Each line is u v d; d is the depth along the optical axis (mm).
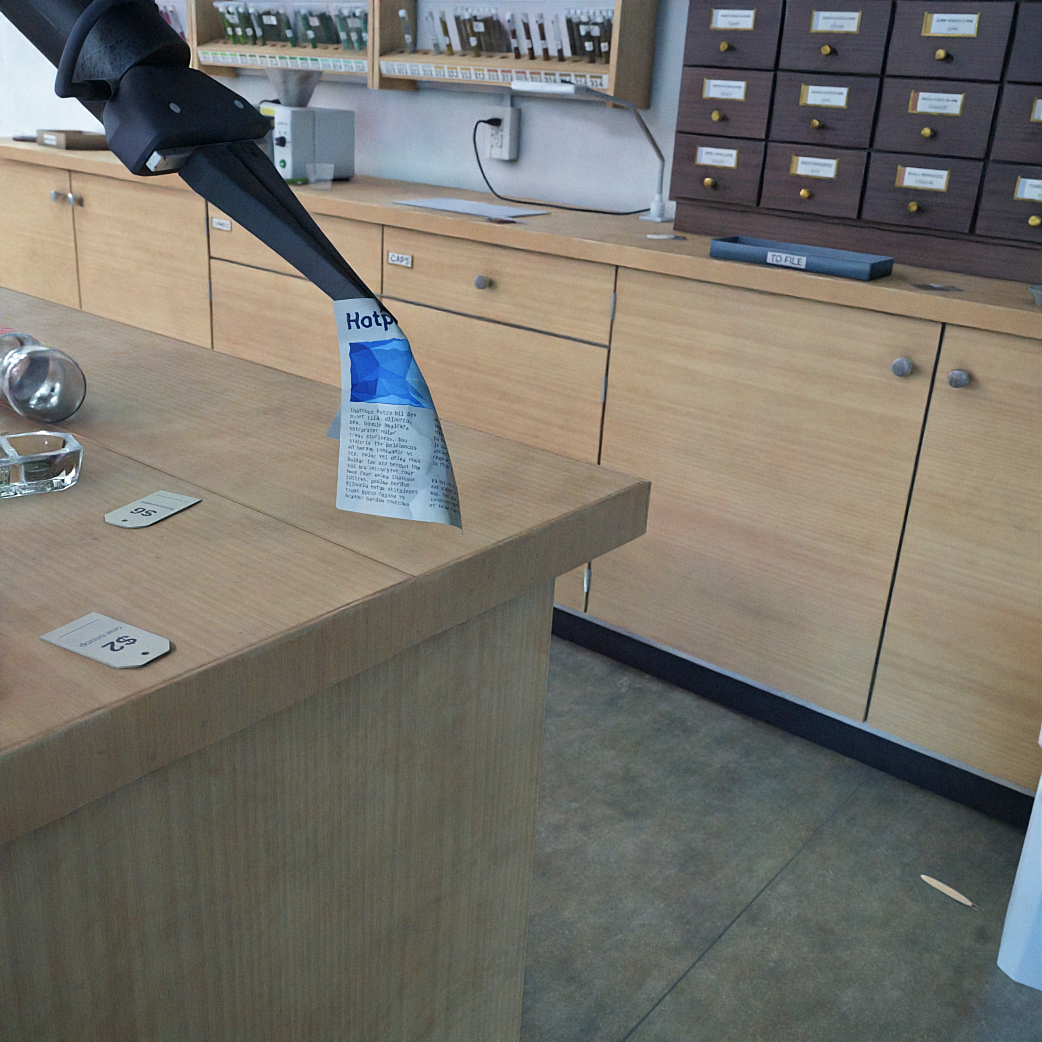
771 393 1987
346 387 621
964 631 1875
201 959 665
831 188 2087
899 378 1836
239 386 1023
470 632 791
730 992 1574
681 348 2079
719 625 2181
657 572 2243
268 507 749
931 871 1849
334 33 2968
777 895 1771
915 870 1849
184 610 602
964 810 2016
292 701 601
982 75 1879
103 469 798
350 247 2557
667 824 1924
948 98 1921
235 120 615
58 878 565
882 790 2059
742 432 2043
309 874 723
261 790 665
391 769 762
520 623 839
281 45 3070
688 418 2107
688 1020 1522
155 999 643
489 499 789
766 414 2004
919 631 1925
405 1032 870
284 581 644
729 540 2118
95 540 681
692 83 2208
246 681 570
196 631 581
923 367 1807
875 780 2087
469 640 792
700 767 2092
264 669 577
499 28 2626
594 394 2230
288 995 740
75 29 549
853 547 1963
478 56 2663
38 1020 580
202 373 1057
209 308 2938
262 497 766
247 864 674
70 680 528
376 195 2645
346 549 692
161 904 627
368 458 626
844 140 2050
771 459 2020
